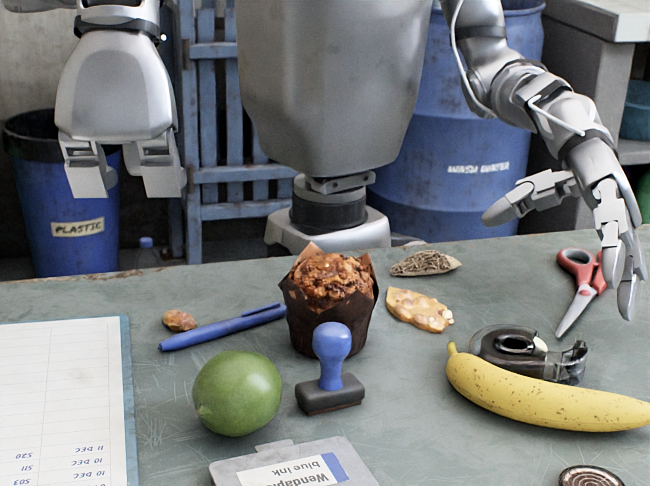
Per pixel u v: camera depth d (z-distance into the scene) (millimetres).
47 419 686
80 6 684
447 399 741
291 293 759
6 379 732
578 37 2501
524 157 2587
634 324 871
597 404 691
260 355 682
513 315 876
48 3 784
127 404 709
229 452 666
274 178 2356
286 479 618
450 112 2407
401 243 1186
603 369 795
